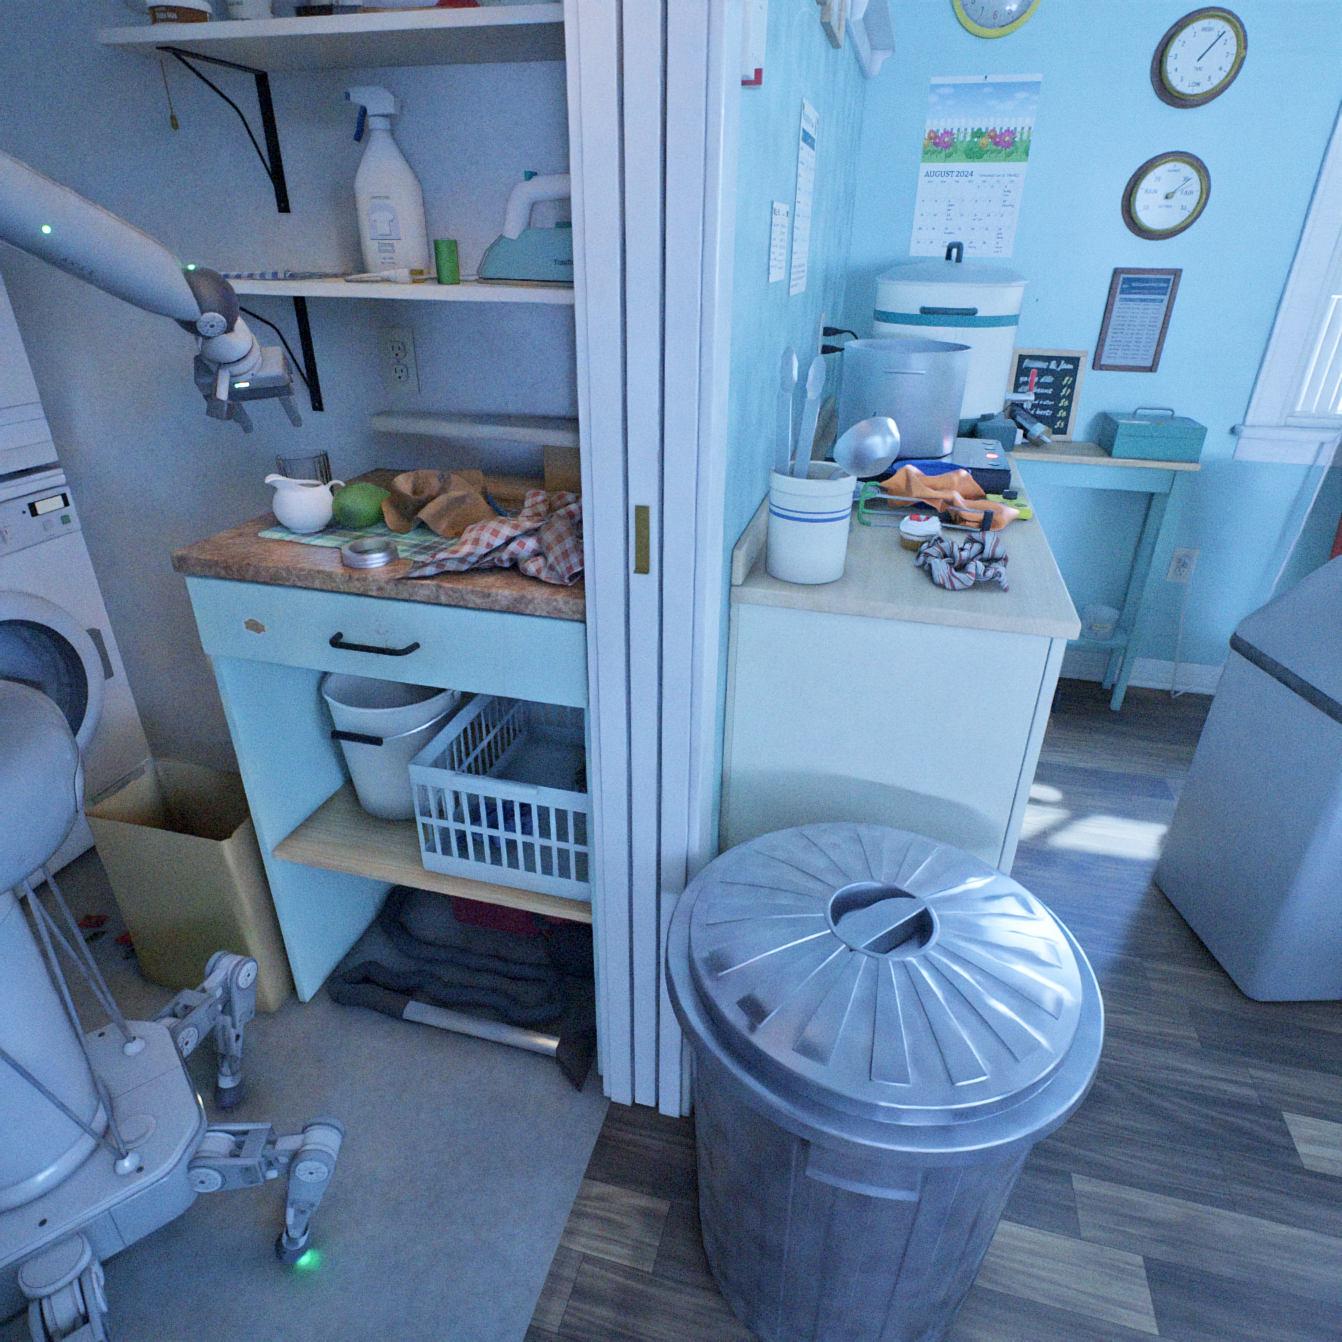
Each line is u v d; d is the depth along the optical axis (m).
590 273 0.866
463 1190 1.304
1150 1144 1.383
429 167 1.397
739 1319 1.152
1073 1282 1.198
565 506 1.254
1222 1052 1.543
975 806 1.288
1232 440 2.468
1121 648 2.600
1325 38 2.052
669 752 1.098
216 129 1.460
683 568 0.981
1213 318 2.352
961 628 1.174
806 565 1.214
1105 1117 1.425
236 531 1.293
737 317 1.042
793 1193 0.929
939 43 2.246
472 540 1.116
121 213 1.572
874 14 1.839
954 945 0.956
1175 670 2.704
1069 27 2.165
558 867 1.424
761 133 1.041
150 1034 1.216
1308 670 1.484
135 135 1.501
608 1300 1.171
